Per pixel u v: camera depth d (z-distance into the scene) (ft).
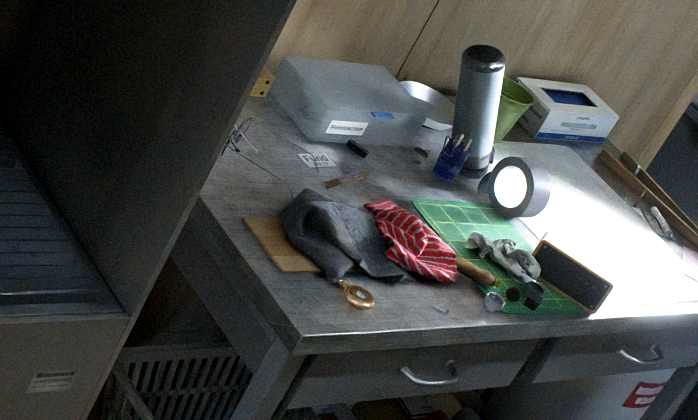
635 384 11.335
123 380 8.841
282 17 5.914
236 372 9.788
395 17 9.404
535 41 10.382
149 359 9.215
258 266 7.286
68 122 7.025
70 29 7.028
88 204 6.888
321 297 7.325
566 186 9.844
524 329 8.128
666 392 10.270
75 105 6.984
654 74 11.509
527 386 11.705
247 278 7.280
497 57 8.828
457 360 8.152
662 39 11.250
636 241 9.651
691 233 10.081
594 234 9.424
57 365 6.563
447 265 8.061
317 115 8.943
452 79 10.145
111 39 6.776
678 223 10.146
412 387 8.073
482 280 8.134
